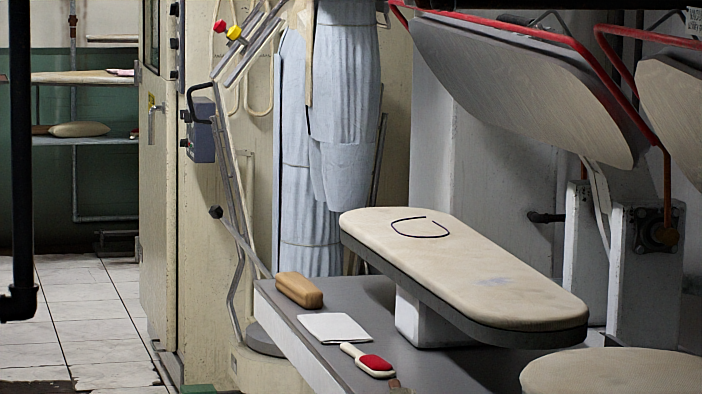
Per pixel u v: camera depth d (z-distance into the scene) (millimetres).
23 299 1208
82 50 8084
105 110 8172
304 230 5013
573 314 3050
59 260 7874
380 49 5503
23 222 1200
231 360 5208
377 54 4331
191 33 5324
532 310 3066
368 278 4159
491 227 4408
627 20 4509
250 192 5379
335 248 5057
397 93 5548
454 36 3621
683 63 2505
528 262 4456
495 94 3645
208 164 5420
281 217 5080
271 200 5500
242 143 5437
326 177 4359
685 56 2518
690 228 4173
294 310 3817
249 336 5137
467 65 3697
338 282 4109
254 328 5208
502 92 3574
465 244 3649
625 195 3588
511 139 4376
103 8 8076
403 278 3486
